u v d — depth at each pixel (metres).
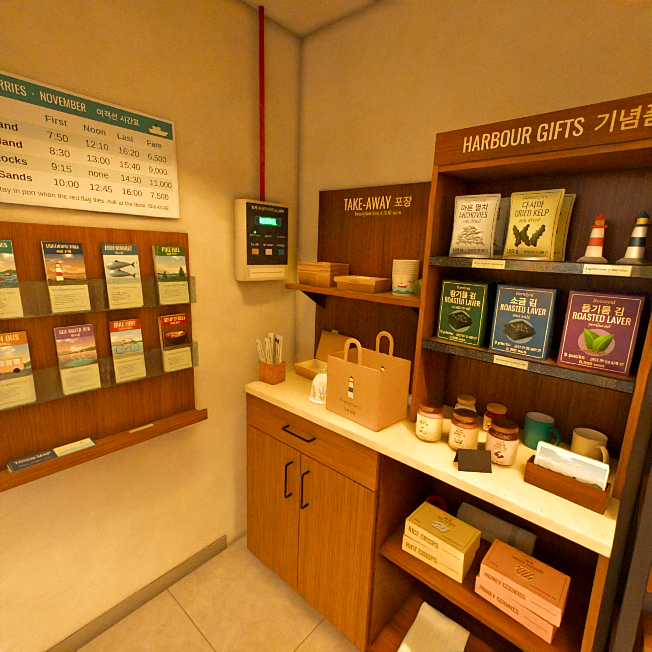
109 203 1.236
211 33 1.412
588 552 1.221
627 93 1.026
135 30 1.229
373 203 1.566
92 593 1.430
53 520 1.287
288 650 1.434
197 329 1.565
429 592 1.576
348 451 1.269
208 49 1.413
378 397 1.206
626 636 0.847
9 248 1.059
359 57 1.537
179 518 1.657
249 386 1.587
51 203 1.125
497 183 1.246
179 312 1.476
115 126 1.215
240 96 1.540
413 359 1.540
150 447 1.499
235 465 1.846
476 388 1.384
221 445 1.761
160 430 1.395
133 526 1.504
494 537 1.290
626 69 1.022
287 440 1.476
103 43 1.172
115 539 1.458
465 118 1.299
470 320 1.177
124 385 1.366
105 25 1.169
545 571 1.084
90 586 1.420
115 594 1.498
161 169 1.340
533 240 1.040
